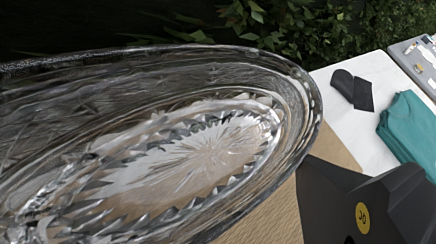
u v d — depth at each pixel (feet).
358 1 2.593
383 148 1.354
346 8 2.303
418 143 1.429
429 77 3.475
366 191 0.182
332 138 1.124
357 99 1.536
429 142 1.539
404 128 1.459
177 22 1.261
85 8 1.051
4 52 1.080
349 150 1.151
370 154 1.236
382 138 1.396
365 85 1.762
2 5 0.970
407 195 0.184
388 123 1.353
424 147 1.444
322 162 0.274
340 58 3.293
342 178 0.231
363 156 1.188
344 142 1.168
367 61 2.215
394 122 1.427
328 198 0.222
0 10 0.979
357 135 1.277
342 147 1.126
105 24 1.123
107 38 1.173
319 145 1.041
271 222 0.746
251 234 0.707
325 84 1.434
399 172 0.192
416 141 1.431
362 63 2.092
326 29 2.555
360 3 2.686
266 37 1.483
